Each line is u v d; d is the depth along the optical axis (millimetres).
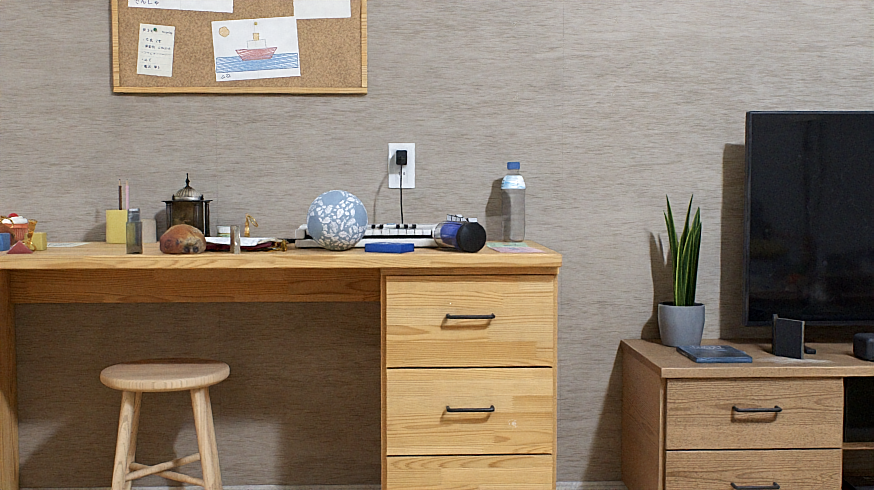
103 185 2655
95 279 2639
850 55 2712
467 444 2272
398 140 2678
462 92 2677
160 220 2667
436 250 2318
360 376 2716
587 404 2747
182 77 2632
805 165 2561
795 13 2699
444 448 2271
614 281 2727
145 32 2619
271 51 2635
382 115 2672
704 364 2360
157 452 2708
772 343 2505
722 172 2719
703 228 2727
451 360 2258
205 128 2656
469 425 2270
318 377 2712
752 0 2692
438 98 2675
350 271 2665
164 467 2419
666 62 2693
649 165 2710
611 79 2691
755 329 2752
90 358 2684
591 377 2742
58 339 2677
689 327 2576
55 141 2642
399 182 2680
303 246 2377
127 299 2646
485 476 2279
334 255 2191
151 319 2683
